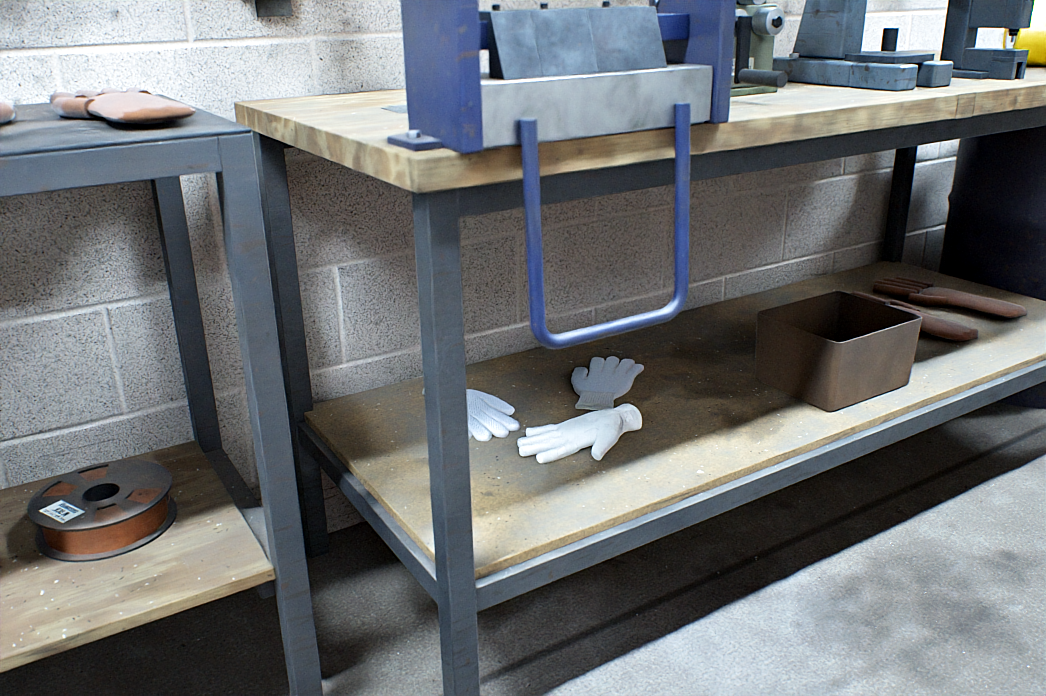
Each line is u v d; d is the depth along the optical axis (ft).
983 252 7.514
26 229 4.553
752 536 5.934
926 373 5.797
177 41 4.663
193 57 4.721
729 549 5.802
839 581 5.464
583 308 6.674
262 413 3.734
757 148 3.983
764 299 7.242
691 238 7.026
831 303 5.978
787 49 6.957
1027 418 7.453
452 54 2.996
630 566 5.653
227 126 3.403
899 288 7.172
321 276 5.482
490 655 4.918
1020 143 7.062
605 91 3.327
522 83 3.132
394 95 4.965
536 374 5.915
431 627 5.147
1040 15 5.616
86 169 3.104
